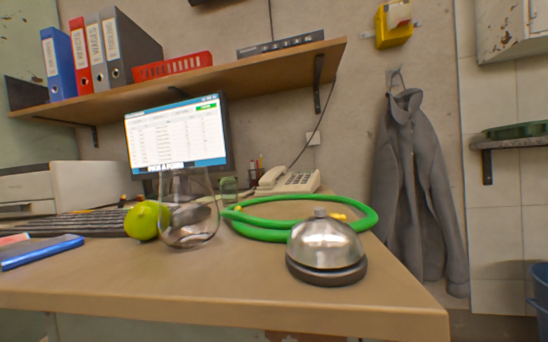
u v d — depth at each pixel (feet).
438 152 2.193
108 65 2.285
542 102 2.118
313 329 0.441
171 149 2.380
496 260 2.307
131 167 2.590
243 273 0.598
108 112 2.826
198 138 2.260
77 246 1.007
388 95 2.386
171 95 2.453
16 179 2.075
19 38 2.872
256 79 2.248
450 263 2.104
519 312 2.295
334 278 0.484
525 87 2.139
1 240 1.120
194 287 0.551
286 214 1.229
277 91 2.689
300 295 0.473
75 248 0.995
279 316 0.456
